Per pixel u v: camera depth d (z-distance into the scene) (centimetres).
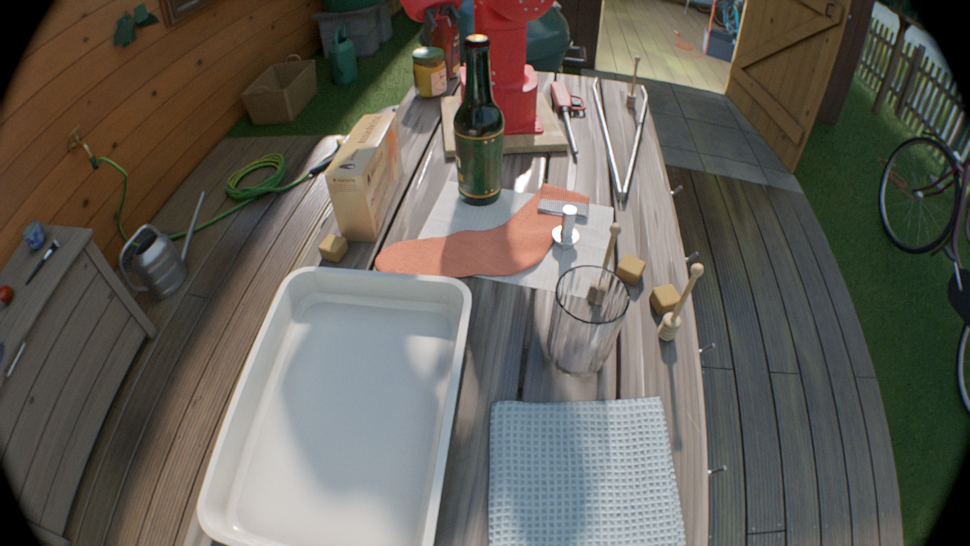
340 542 33.2
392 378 44.2
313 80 262.5
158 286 153.3
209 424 124.7
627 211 60.9
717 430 123.2
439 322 48.7
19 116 95.0
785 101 206.2
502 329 48.4
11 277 93.2
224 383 135.2
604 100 83.4
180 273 162.0
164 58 174.3
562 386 43.8
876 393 124.2
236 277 166.3
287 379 43.8
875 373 130.0
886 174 184.3
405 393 43.1
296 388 43.2
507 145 68.8
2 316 82.0
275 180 202.7
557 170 66.9
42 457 83.2
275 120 246.1
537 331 48.2
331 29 296.6
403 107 81.1
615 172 63.9
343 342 46.9
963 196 121.4
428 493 36.3
